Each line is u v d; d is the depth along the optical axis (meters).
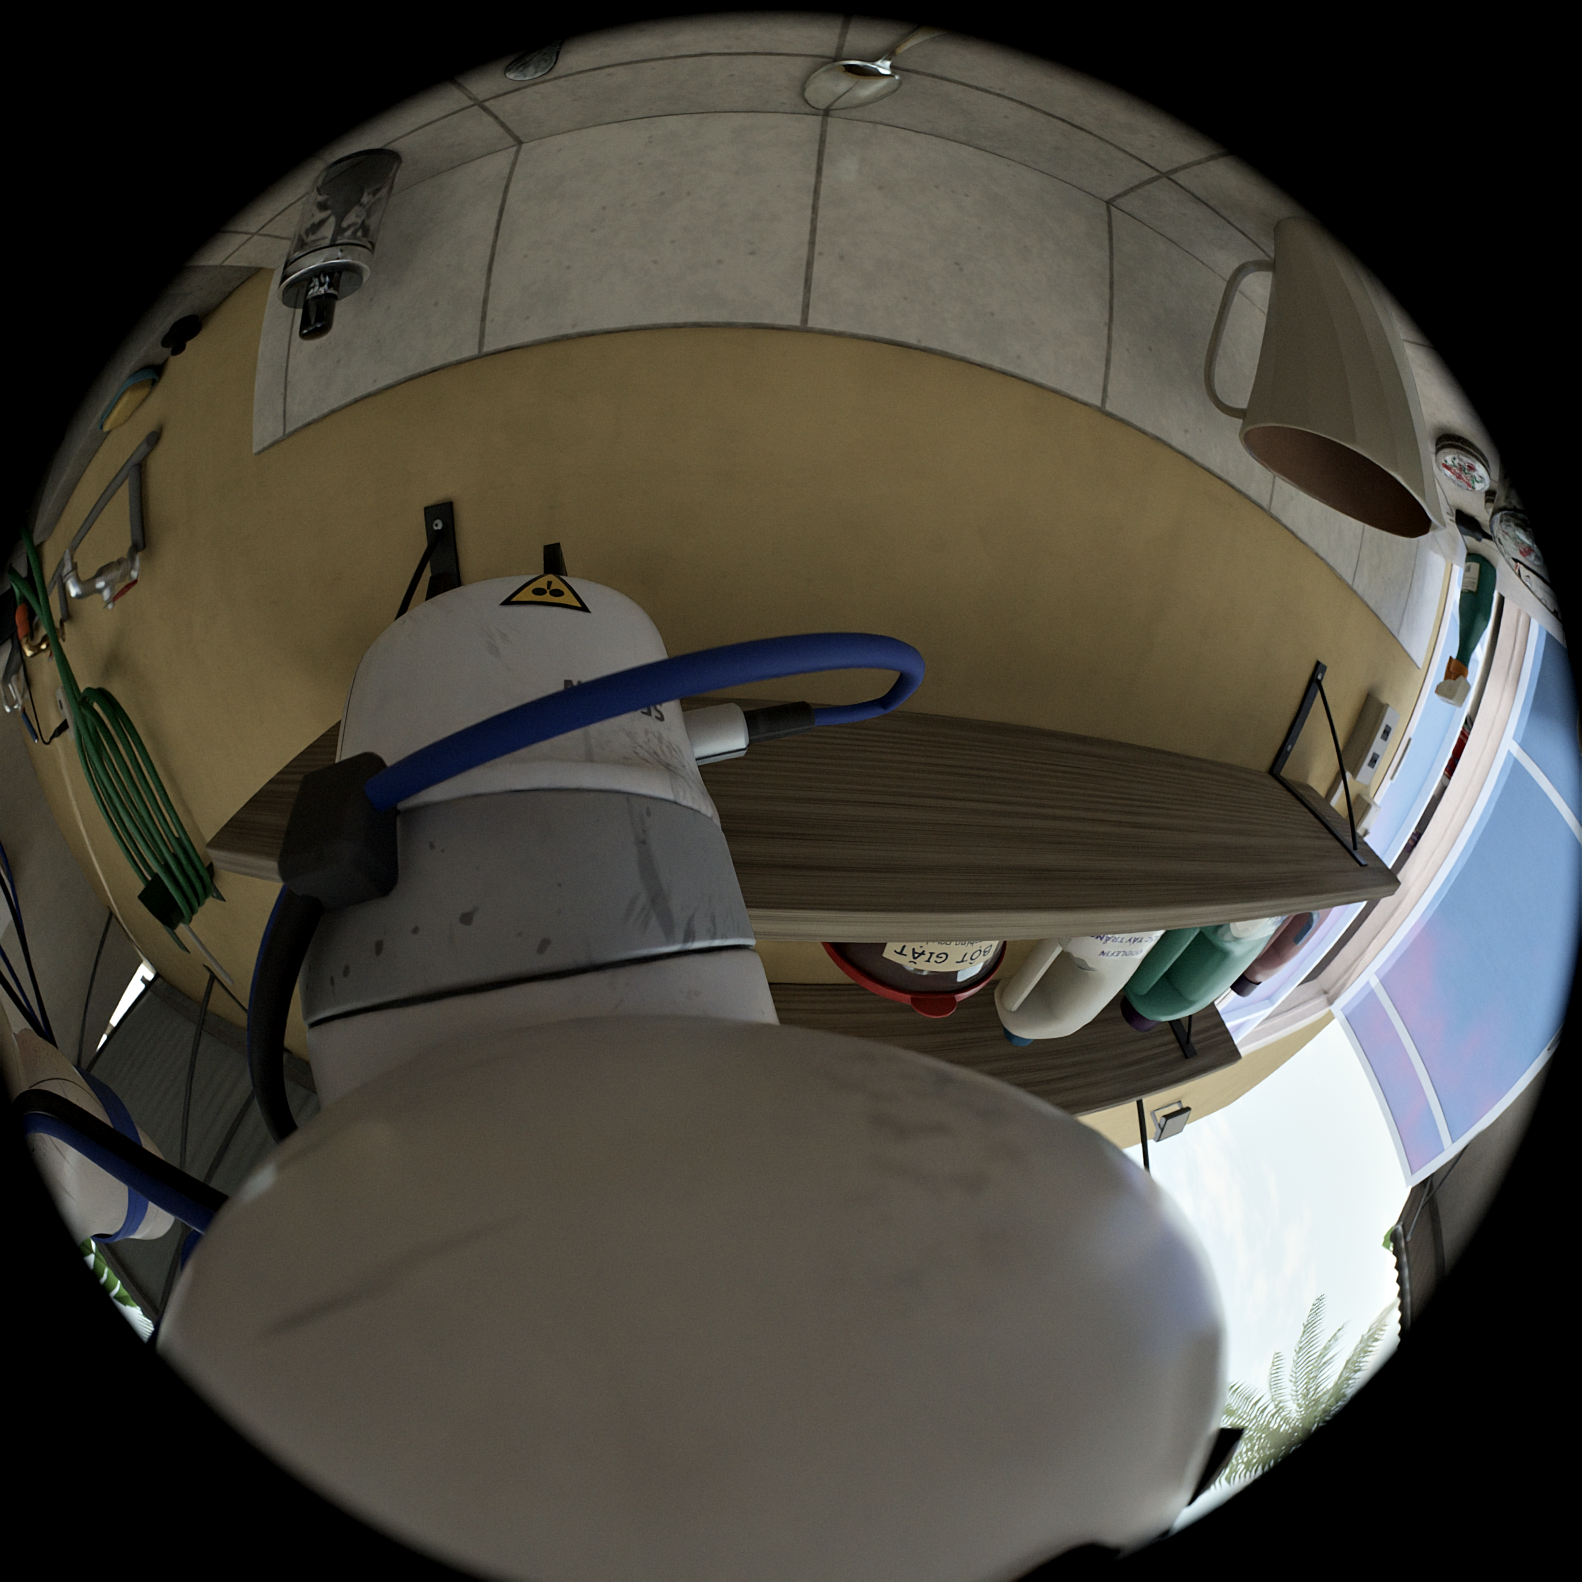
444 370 0.175
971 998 0.546
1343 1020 0.985
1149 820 0.256
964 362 0.194
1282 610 0.262
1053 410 0.206
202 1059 0.785
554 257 0.132
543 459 0.229
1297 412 0.074
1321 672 0.286
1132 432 0.204
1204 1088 1.304
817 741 0.292
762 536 0.271
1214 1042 0.464
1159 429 0.190
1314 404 0.062
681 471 0.243
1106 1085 0.438
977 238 0.126
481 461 0.223
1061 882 0.203
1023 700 0.340
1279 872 0.222
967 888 0.197
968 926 0.190
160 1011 0.815
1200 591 0.269
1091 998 0.343
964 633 0.309
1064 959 0.372
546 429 0.217
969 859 0.212
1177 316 0.125
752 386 0.211
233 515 0.186
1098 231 0.095
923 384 0.207
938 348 0.183
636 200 0.111
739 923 0.067
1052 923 0.192
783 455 0.239
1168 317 0.128
